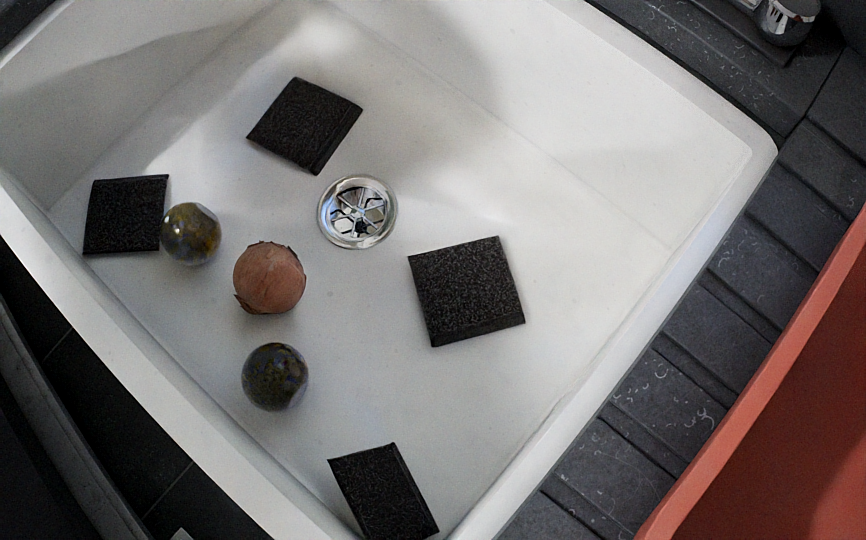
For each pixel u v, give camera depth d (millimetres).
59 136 743
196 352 753
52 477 1119
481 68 798
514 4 672
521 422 740
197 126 850
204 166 831
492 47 753
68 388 1370
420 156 841
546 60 707
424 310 766
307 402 740
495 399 747
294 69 881
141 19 738
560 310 782
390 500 665
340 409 739
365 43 897
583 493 451
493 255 787
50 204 798
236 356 754
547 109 772
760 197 529
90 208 794
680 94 610
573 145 790
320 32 902
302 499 563
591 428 466
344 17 910
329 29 904
